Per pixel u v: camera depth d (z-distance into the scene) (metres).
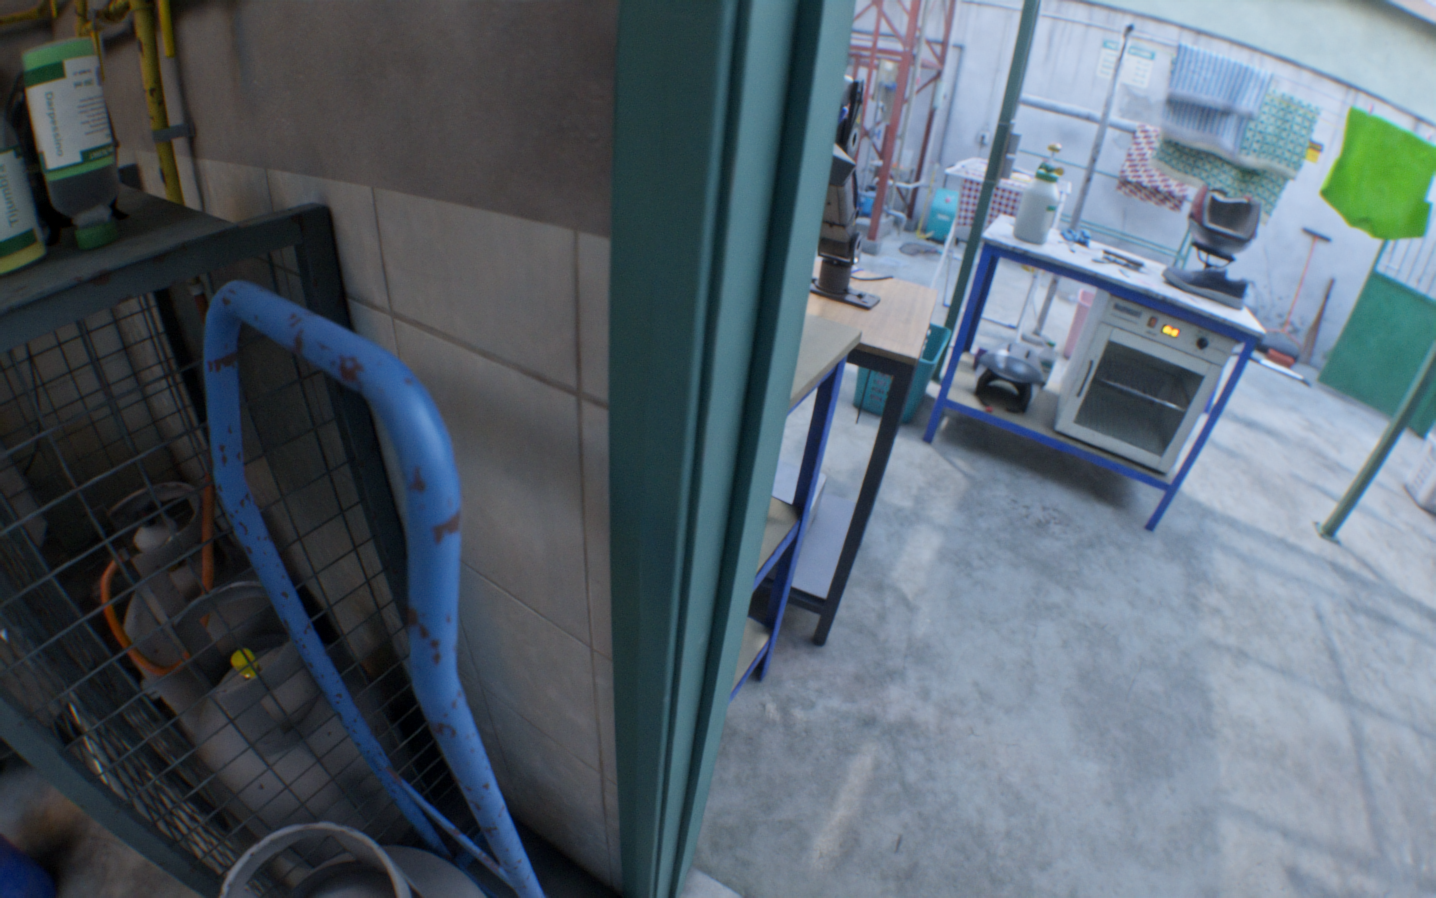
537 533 0.461
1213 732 1.210
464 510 0.513
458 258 0.365
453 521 0.242
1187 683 1.342
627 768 0.557
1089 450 1.915
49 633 0.534
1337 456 2.543
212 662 0.704
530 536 0.469
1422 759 1.034
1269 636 1.475
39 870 0.646
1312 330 3.625
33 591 0.607
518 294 0.349
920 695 1.318
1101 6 3.591
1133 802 1.075
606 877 0.895
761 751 1.184
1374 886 0.788
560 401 0.373
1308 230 3.423
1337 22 2.940
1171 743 1.194
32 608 0.518
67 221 0.372
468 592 0.595
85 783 0.347
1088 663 1.404
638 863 0.711
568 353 0.349
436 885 0.575
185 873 0.454
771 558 0.966
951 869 0.980
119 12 0.460
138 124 0.639
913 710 1.283
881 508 1.885
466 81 0.296
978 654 1.424
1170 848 0.976
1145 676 1.366
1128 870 0.949
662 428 0.318
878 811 1.082
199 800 0.781
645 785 0.559
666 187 0.249
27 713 0.311
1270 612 1.561
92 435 1.310
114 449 1.381
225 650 0.825
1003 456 2.203
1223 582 1.677
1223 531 1.909
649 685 0.453
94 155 0.288
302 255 0.425
